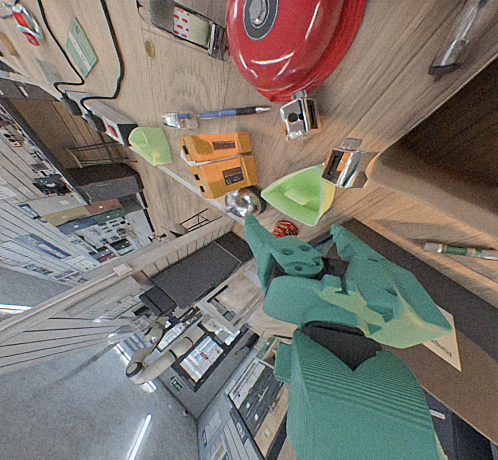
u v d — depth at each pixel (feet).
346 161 0.441
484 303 0.632
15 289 8.748
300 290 0.206
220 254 5.892
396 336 0.219
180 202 7.993
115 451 5.821
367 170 0.226
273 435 5.800
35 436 4.461
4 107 4.385
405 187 0.231
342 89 0.518
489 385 0.415
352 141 0.437
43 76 1.838
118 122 1.259
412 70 0.422
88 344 5.960
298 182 0.776
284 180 0.719
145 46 0.830
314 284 0.200
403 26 0.392
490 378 0.429
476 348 0.479
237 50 0.481
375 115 0.511
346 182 0.465
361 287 0.201
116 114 1.345
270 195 0.829
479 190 0.351
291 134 0.560
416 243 0.666
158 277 4.824
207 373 14.565
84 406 6.311
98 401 7.006
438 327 0.188
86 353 8.983
